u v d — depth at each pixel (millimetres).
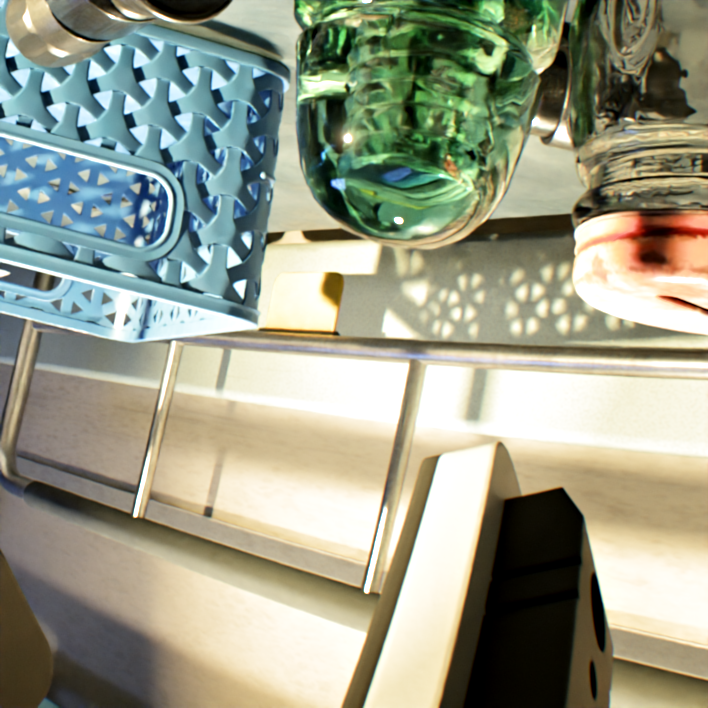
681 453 635
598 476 707
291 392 1000
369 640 68
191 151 465
